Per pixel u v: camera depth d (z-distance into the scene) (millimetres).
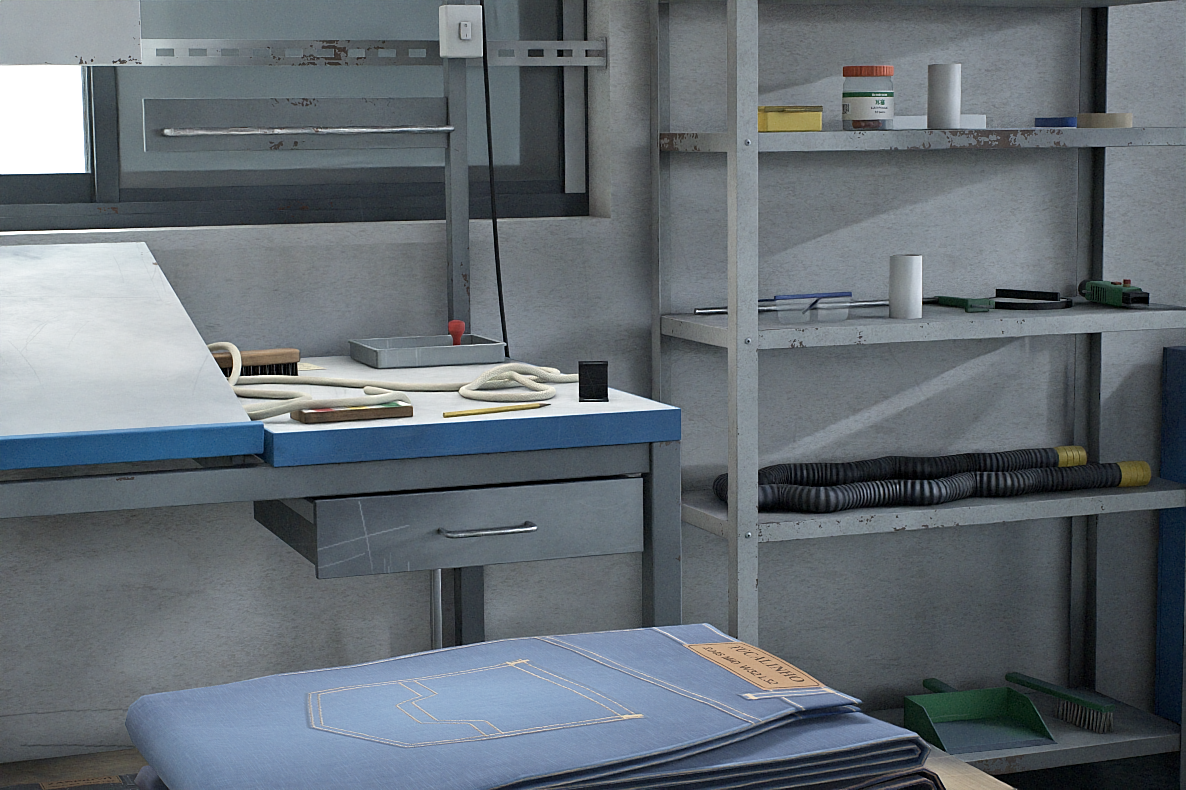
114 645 3385
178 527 3400
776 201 3704
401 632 3551
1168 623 4012
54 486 2468
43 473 3316
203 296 3373
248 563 3447
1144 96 3943
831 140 3328
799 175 3714
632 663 1262
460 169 3435
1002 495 3569
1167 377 3974
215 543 3424
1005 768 3571
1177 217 3998
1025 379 3921
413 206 3583
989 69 3823
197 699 1204
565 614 3652
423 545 2634
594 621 3672
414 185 3593
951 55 3793
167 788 1184
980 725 3741
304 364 3269
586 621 3667
